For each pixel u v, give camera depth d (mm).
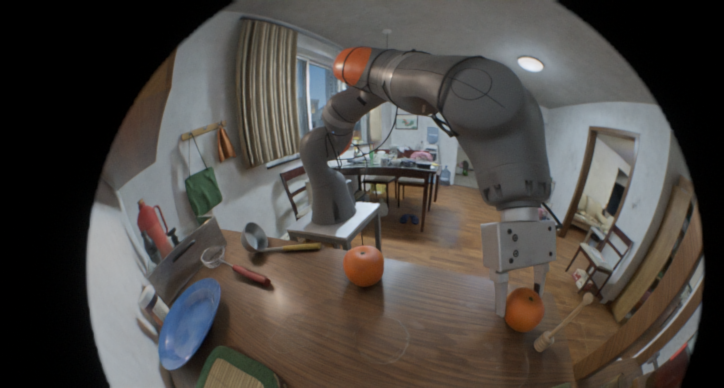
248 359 149
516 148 122
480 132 127
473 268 1574
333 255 321
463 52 1008
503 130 114
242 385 122
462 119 124
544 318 206
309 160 562
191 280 251
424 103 201
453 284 267
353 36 757
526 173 127
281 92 736
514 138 118
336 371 166
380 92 231
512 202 159
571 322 1015
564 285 1365
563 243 2079
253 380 131
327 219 735
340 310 229
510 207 163
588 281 1111
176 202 416
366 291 256
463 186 3895
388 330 208
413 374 166
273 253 329
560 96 1017
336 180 672
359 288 260
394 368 172
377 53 164
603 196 2192
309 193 1359
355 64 188
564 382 124
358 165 1726
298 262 305
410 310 231
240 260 312
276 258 315
